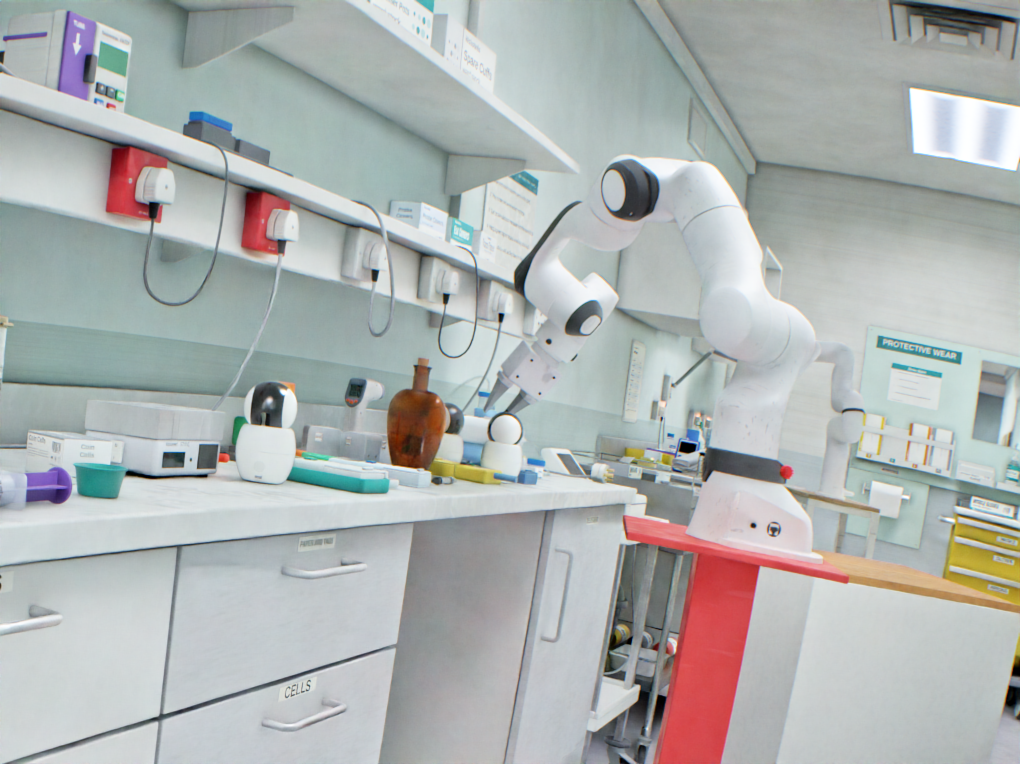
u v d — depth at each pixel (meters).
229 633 1.421
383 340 2.768
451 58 2.202
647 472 4.383
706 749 1.885
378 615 1.763
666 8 4.105
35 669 1.141
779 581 3.098
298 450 2.201
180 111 1.946
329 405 2.601
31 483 1.150
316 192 1.782
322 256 1.934
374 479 1.679
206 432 1.589
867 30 3.719
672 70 4.513
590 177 3.817
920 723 3.060
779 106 5.045
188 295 2.098
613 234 2.034
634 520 1.966
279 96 2.176
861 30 3.739
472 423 2.760
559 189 3.575
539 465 2.589
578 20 3.450
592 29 3.577
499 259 3.247
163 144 1.453
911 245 5.869
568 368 3.993
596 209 2.020
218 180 1.647
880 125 4.869
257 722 1.530
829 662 2.992
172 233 1.592
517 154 2.692
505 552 2.459
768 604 3.151
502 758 2.538
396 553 1.766
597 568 2.776
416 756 2.645
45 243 1.767
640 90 4.156
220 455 1.812
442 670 2.580
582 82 3.581
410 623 2.601
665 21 4.171
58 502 1.184
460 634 2.544
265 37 2.000
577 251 3.839
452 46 2.194
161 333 2.062
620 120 3.999
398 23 2.007
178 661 1.344
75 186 1.411
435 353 3.030
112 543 1.159
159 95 1.889
